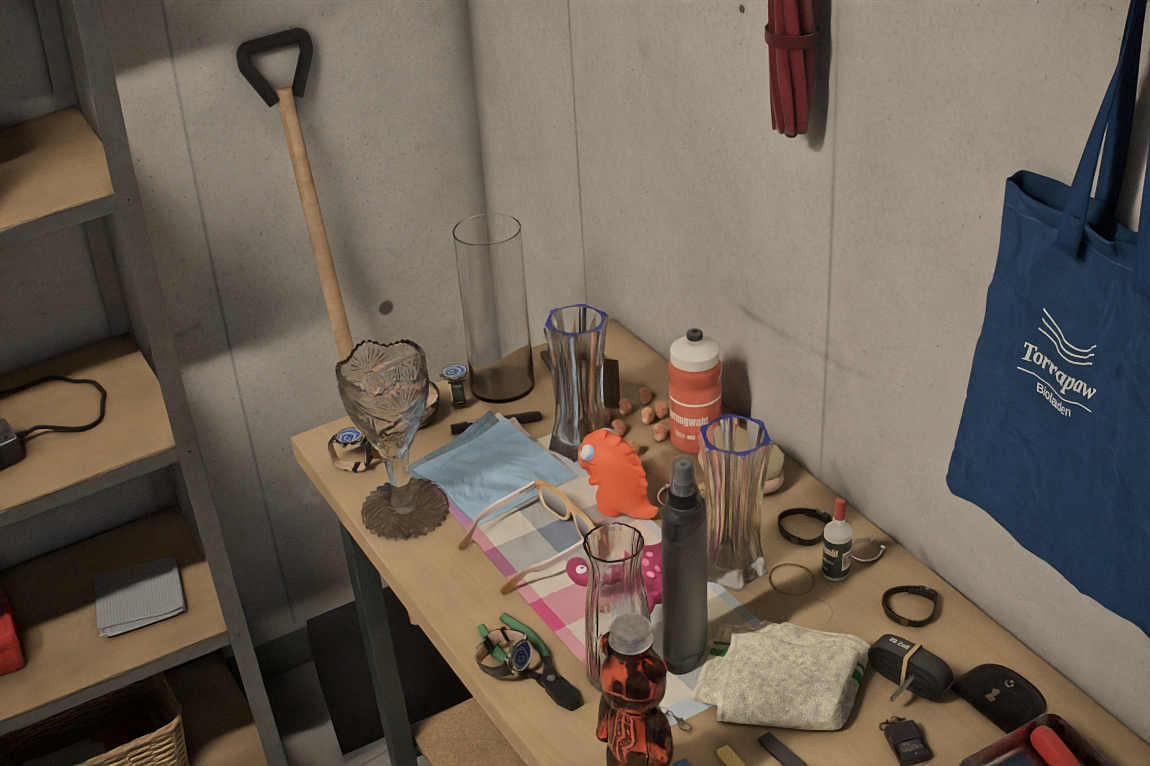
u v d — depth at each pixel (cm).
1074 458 138.4
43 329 224.1
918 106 148.4
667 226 205.4
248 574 270.6
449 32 240.6
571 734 154.6
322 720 275.2
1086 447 136.3
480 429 203.7
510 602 173.8
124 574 234.3
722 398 208.0
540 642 165.7
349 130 239.1
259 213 237.0
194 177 227.2
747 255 189.0
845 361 177.0
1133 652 144.9
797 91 158.7
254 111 227.7
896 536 179.4
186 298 236.6
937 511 169.7
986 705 151.9
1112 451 133.0
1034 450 143.0
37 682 214.0
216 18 216.4
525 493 186.9
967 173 145.2
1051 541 146.0
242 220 235.8
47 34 201.1
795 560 177.2
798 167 171.9
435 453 200.7
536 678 161.4
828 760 148.8
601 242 225.6
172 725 235.3
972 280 150.3
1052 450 140.6
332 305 236.9
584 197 225.6
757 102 174.8
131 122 216.6
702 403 192.4
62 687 213.0
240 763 247.8
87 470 198.3
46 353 226.4
